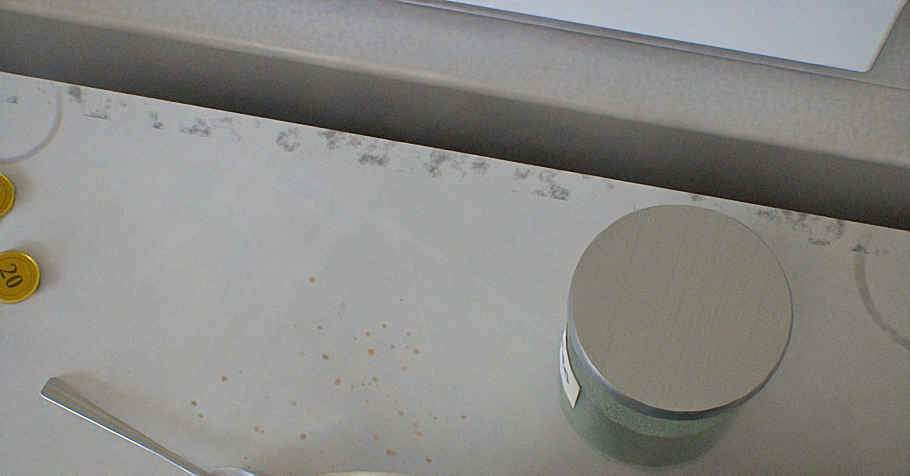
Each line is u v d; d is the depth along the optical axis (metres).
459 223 0.975
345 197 0.978
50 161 0.980
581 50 1.037
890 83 1.036
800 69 1.038
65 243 0.968
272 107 1.096
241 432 0.942
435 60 1.033
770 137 1.027
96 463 0.936
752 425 0.949
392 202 0.977
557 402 0.950
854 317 0.966
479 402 0.949
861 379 0.957
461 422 0.946
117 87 1.108
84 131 0.985
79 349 0.953
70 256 0.966
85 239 0.969
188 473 0.936
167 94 1.105
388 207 0.977
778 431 0.948
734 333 0.847
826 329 0.964
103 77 1.099
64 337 0.954
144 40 1.045
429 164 0.984
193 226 0.972
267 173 0.980
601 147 1.069
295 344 0.956
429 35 1.038
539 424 0.947
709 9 0.987
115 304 0.959
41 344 0.953
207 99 1.102
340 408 0.947
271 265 0.967
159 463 0.937
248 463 0.938
